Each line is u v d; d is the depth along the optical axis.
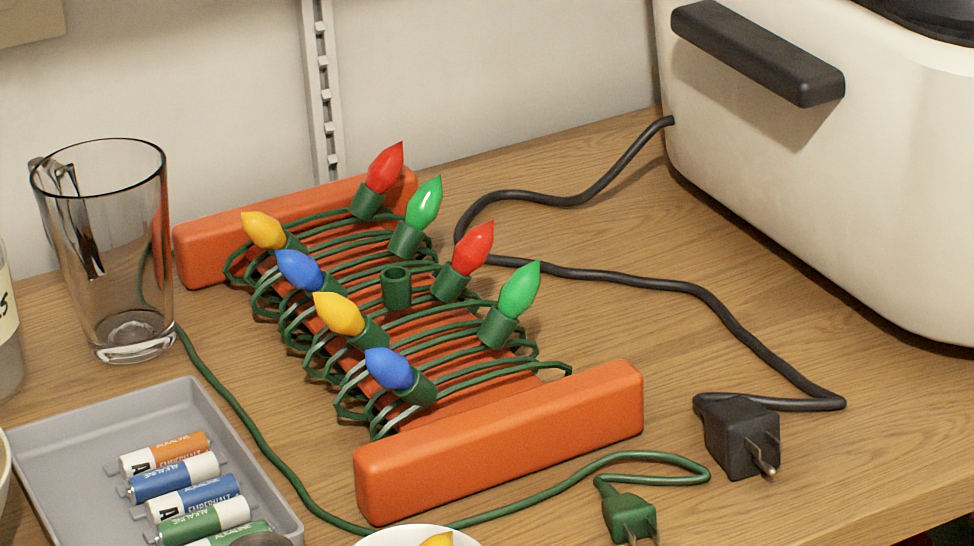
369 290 1.113
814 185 1.087
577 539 0.934
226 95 1.221
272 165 1.262
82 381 1.081
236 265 1.171
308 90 1.241
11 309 1.047
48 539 0.942
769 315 1.115
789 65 1.030
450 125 1.320
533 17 1.314
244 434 1.027
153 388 1.033
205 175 1.240
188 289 1.170
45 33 1.135
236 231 1.160
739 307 1.125
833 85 1.018
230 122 1.232
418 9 1.265
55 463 1.003
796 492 0.961
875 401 1.031
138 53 1.177
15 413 1.054
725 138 1.164
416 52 1.279
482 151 1.344
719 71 1.143
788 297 1.133
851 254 1.076
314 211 1.182
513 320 1.021
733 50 1.061
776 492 0.961
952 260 1.008
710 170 1.196
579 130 1.351
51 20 1.133
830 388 1.044
